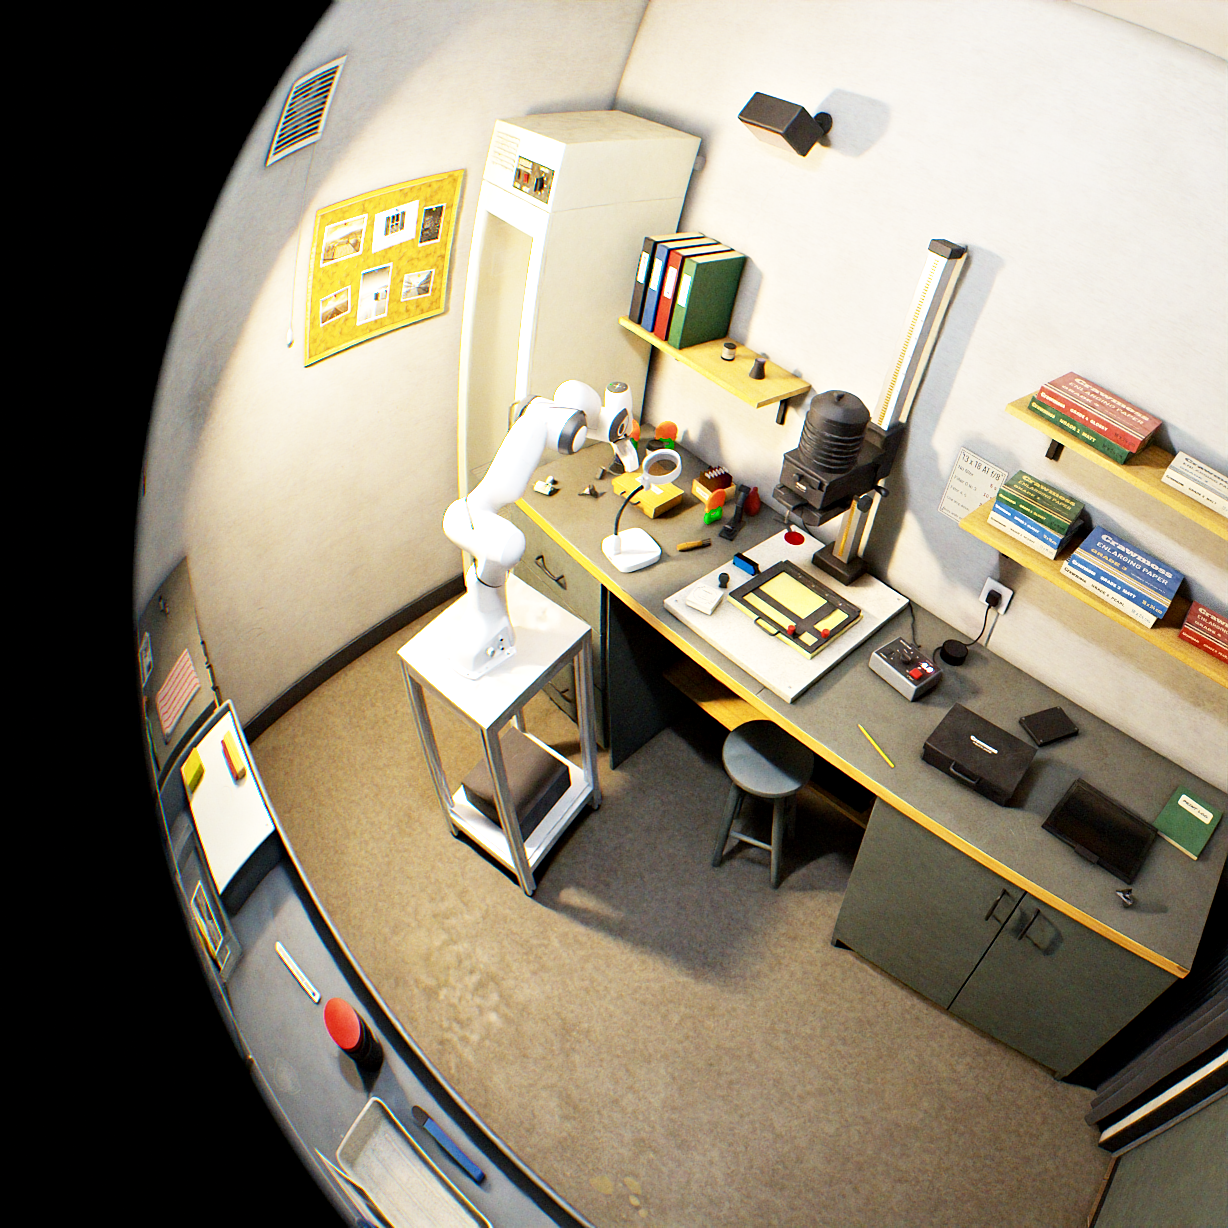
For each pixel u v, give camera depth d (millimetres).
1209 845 2062
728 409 2242
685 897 2090
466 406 1914
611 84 1807
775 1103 1731
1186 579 2015
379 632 1961
